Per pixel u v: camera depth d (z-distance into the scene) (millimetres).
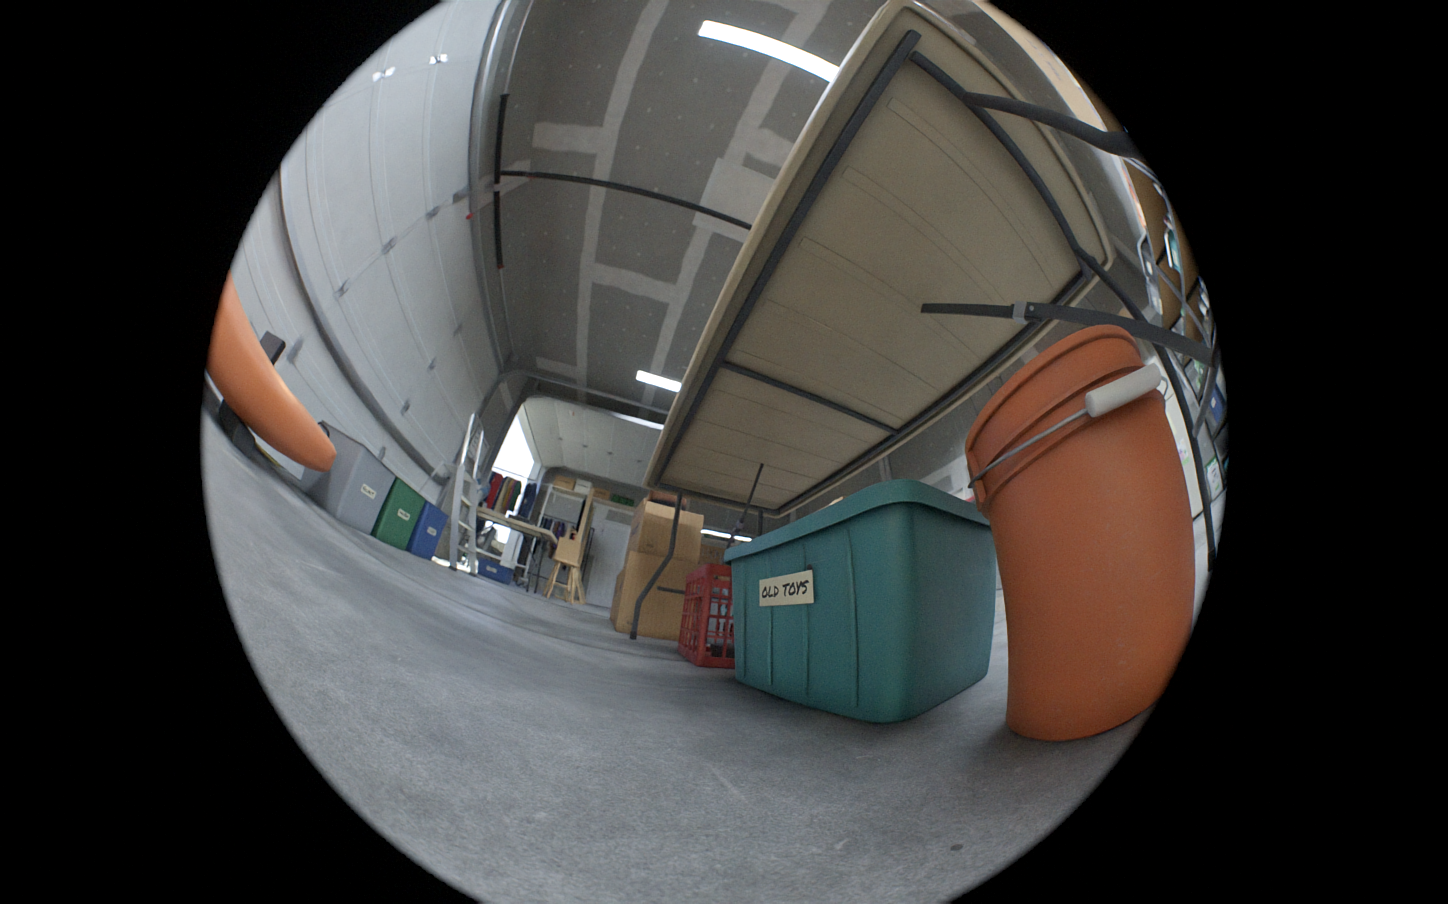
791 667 392
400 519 1103
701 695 388
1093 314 160
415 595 404
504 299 2834
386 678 95
